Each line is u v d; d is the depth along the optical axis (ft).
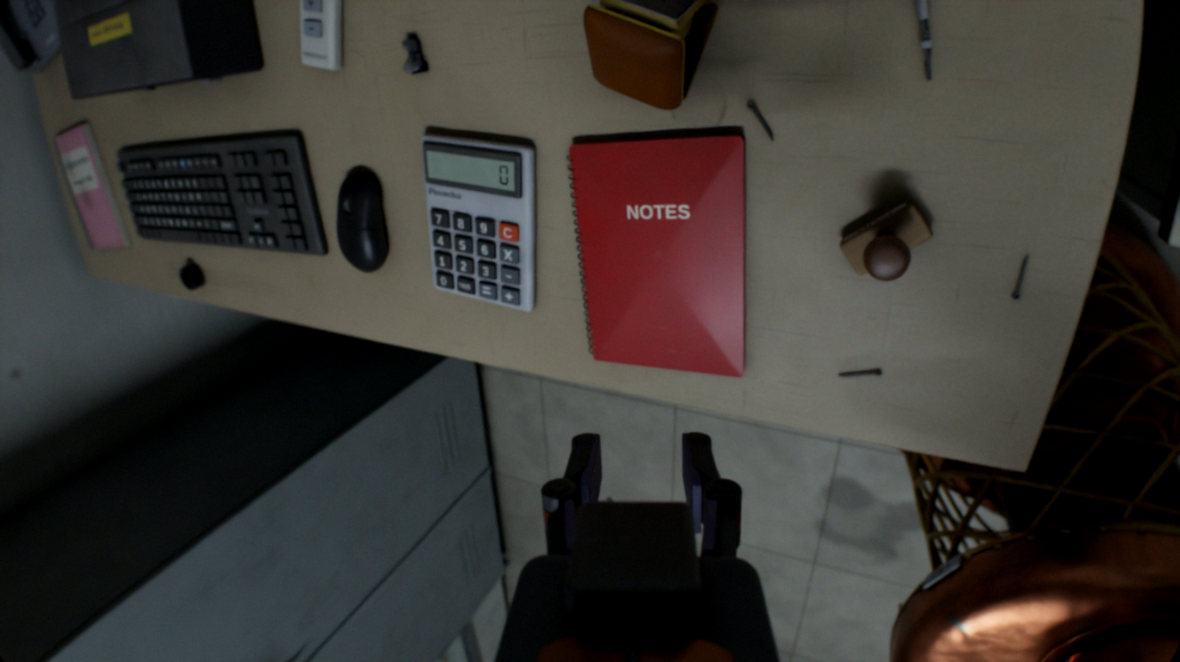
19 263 3.094
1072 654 1.358
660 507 0.512
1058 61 1.094
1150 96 1.301
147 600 2.753
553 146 1.684
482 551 5.963
